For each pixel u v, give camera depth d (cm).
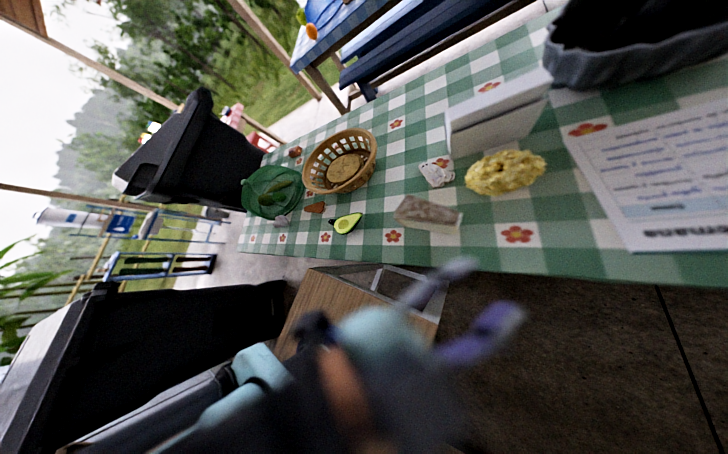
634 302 62.2
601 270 23.2
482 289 85.9
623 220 23.3
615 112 26.9
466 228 33.2
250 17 154.6
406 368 5.1
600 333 64.1
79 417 62.0
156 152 79.4
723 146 20.9
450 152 35.6
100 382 68.5
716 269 19.0
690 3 21.0
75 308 79.4
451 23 94.8
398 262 38.3
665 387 54.8
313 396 5.2
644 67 22.8
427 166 40.2
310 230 57.3
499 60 39.5
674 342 56.1
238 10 150.4
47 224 164.9
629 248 22.4
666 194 22.1
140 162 76.9
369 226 45.2
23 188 164.4
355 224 43.8
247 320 128.0
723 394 50.1
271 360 30.2
